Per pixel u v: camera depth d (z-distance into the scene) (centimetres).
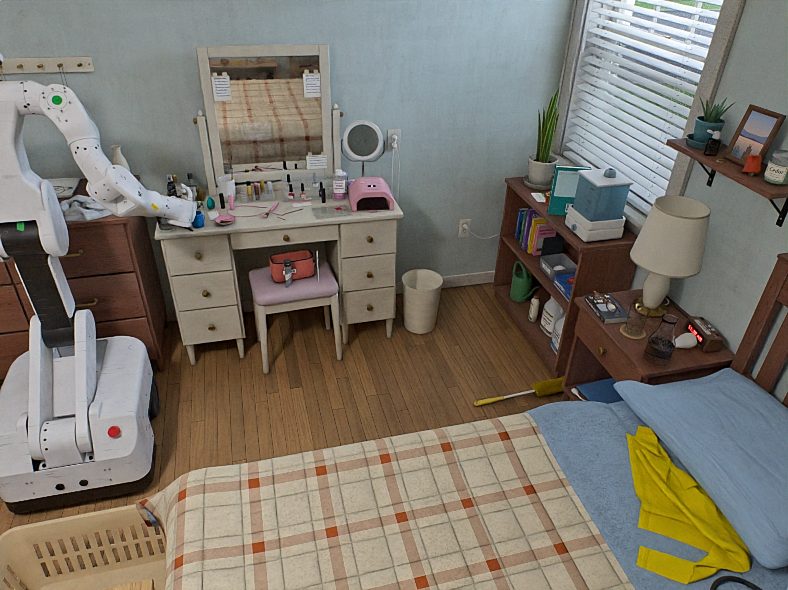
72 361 230.3
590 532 157.4
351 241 278.6
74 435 209.6
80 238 242.3
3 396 221.7
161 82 261.9
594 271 263.0
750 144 191.9
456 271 361.7
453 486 168.3
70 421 212.4
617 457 178.9
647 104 256.1
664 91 242.7
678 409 181.9
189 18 251.3
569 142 318.6
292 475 168.0
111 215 243.1
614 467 175.5
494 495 166.3
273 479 166.7
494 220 348.5
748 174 187.2
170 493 166.0
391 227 280.1
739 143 195.3
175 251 258.3
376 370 298.5
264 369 292.3
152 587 154.2
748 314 211.6
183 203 211.9
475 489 167.8
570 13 293.1
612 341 223.8
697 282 234.1
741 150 194.7
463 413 275.0
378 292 298.7
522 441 182.0
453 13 278.5
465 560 149.5
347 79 282.3
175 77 262.3
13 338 258.5
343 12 265.8
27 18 236.6
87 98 257.7
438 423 269.1
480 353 312.5
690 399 184.2
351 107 290.1
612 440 184.2
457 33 284.0
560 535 156.4
